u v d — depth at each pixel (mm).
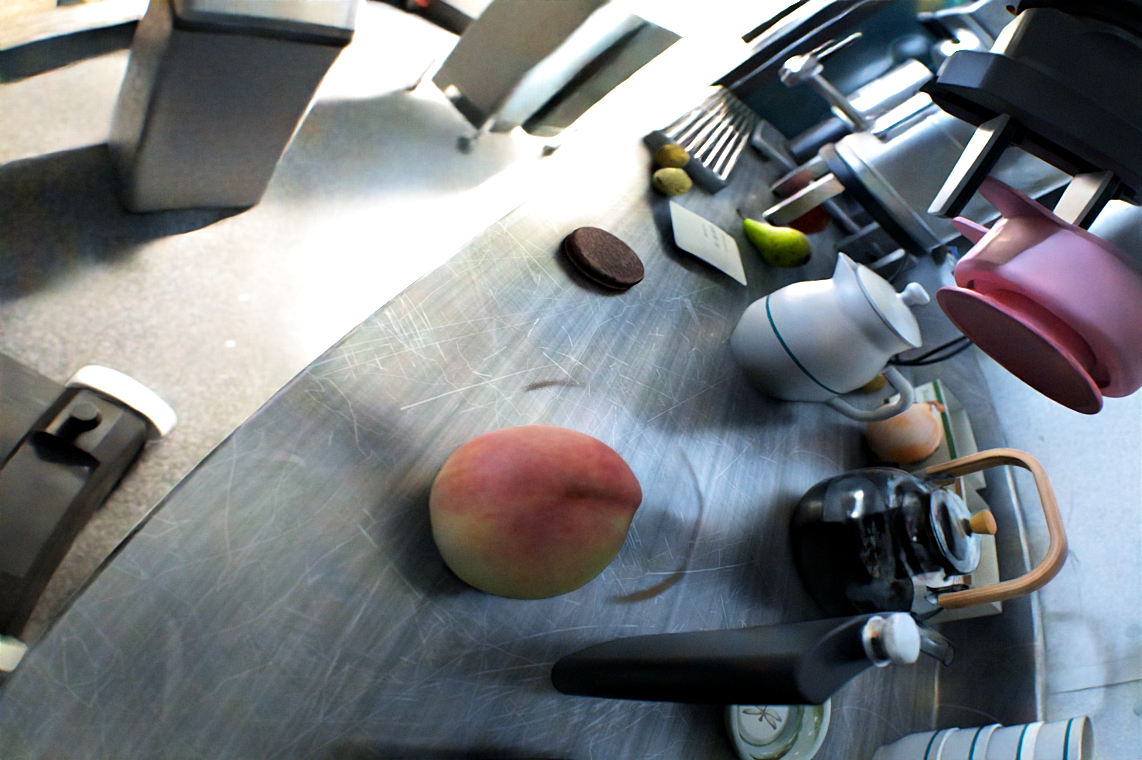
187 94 792
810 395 437
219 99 850
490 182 1950
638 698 189
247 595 172
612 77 1832
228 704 147
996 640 412
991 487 550
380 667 186
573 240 387
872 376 424
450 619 214
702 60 4944
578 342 351
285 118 1003
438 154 1854
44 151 934
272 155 1105
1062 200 196
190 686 143
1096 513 451
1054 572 265
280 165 1390
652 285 443
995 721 347
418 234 1591
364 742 166
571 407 319
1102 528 434
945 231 662
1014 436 609
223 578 170
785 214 719
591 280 393
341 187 1494
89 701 119
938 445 540
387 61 1995
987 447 595
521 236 373
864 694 351
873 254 1044
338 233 1408
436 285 303
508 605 233
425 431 254
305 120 1534
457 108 1855
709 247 509
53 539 588
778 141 1034
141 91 787
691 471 353
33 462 609
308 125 1532
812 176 807
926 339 836
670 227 525
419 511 232
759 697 151
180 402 963
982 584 444
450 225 1697
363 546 209
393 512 225
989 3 580
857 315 390
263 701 155
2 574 500
